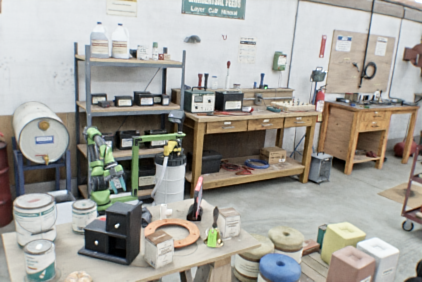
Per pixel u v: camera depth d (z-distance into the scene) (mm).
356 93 5422
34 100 3367
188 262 1556
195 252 1631
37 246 1367
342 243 2593
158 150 3637
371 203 4192
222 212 1772
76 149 3642
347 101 5224
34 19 3187
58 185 3569
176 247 1658
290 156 5113
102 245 1537
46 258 1343
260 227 3454
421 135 6340
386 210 4037
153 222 1816
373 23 5429
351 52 5319
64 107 3519
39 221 1527
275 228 2692
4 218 3119
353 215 3857
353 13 5162
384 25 5569
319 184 4608
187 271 2121
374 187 4684
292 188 4441
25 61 3242
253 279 2422
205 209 2039
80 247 1605
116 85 3718
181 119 2242
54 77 3403
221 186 4330
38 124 2785
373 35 5468
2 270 2552
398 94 6207
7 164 3109
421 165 5754
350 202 4175
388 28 5636
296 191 4361
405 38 5922
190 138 4319
